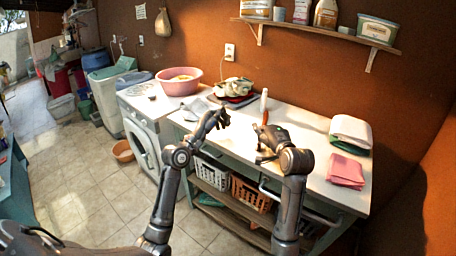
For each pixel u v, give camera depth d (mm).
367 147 699
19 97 3000
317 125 927
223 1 1072
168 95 1219
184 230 1217
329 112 999
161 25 1392
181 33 1405
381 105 801
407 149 778
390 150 847
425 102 641
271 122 927
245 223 1180
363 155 727
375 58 733
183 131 925
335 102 954
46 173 1389
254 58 1138
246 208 989
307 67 969
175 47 1516
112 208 1270
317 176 625
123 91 1258
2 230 82
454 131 486
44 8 3438
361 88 836
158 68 1796
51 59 2314
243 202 1017
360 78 820
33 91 3327
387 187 925
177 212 1344
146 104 1095
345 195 547
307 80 1001
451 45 454
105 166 1653
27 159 1466
